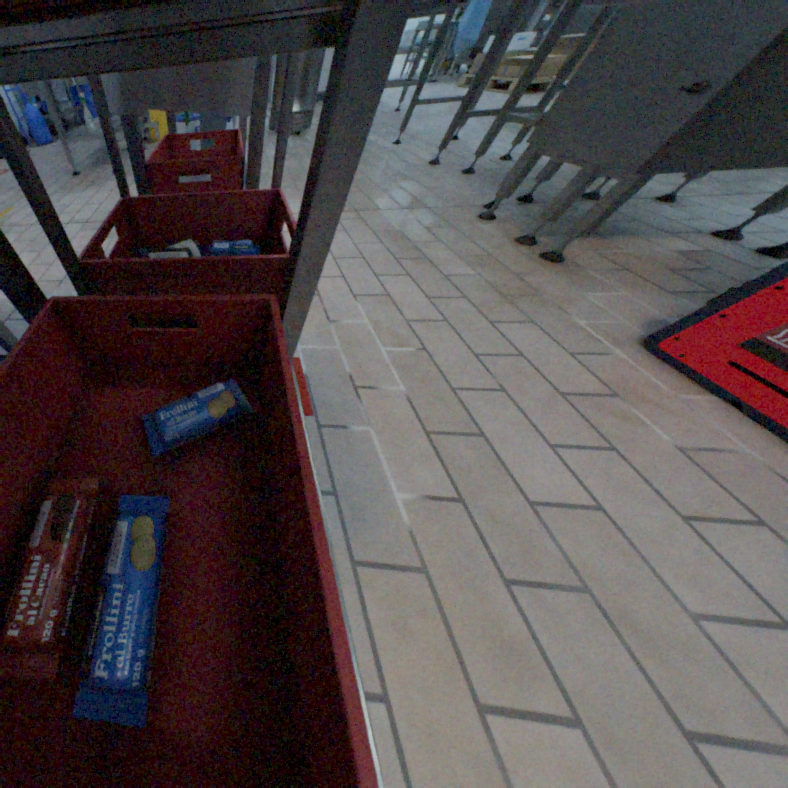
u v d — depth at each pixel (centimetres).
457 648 40.5
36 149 338.0
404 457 59.3
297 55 46.4
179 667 22.6
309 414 67.9
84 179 228.8
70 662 23.3
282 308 38.4
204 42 23.4
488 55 146.5
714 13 66.4
